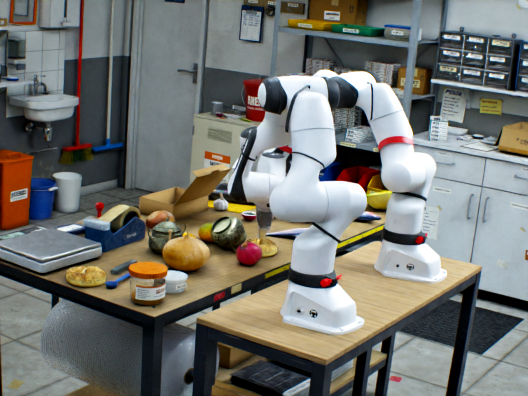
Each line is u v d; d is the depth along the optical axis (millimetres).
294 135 2388
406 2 5490
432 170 2831
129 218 2986
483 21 5245
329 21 5648
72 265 2753
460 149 5001
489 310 5002
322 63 5764
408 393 3963
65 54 6333
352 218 2397
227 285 2681
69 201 6293
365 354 3257
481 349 4469
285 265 2906
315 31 5421
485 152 4932
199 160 6063
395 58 5606
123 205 3001
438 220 5170
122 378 2795
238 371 3488
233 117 5958
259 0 6044
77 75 6476
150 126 6878
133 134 6947
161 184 6927
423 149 5138
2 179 5717
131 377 2772
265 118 2626
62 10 6053
